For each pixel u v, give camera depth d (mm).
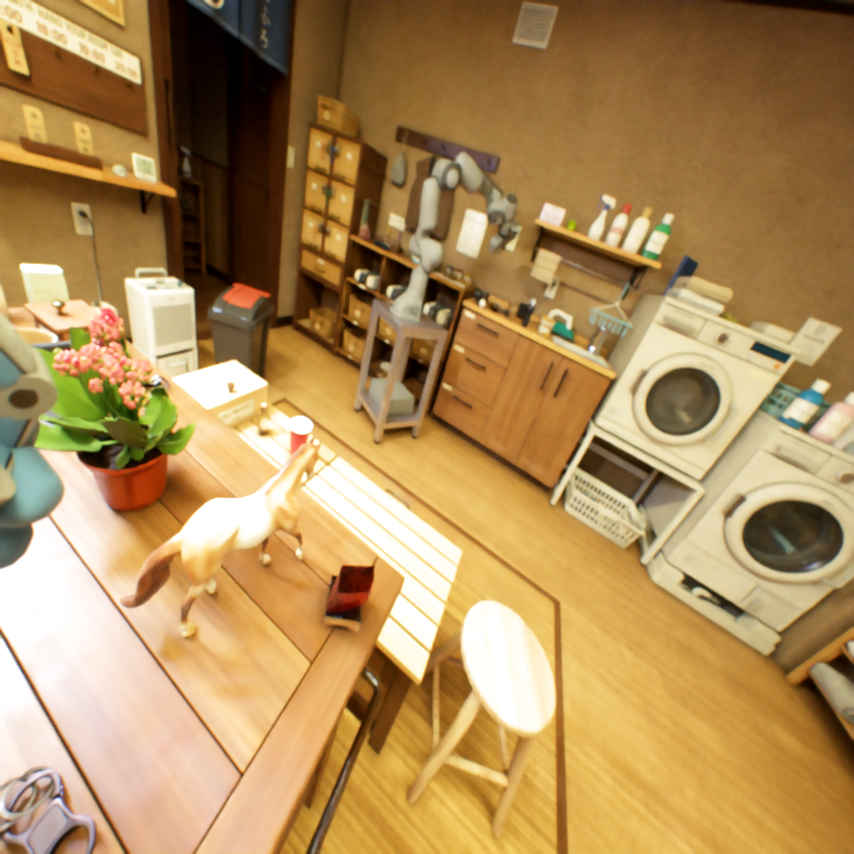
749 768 1212
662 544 1952
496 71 2110
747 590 1709
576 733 1108
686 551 1799
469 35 2129
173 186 1953
